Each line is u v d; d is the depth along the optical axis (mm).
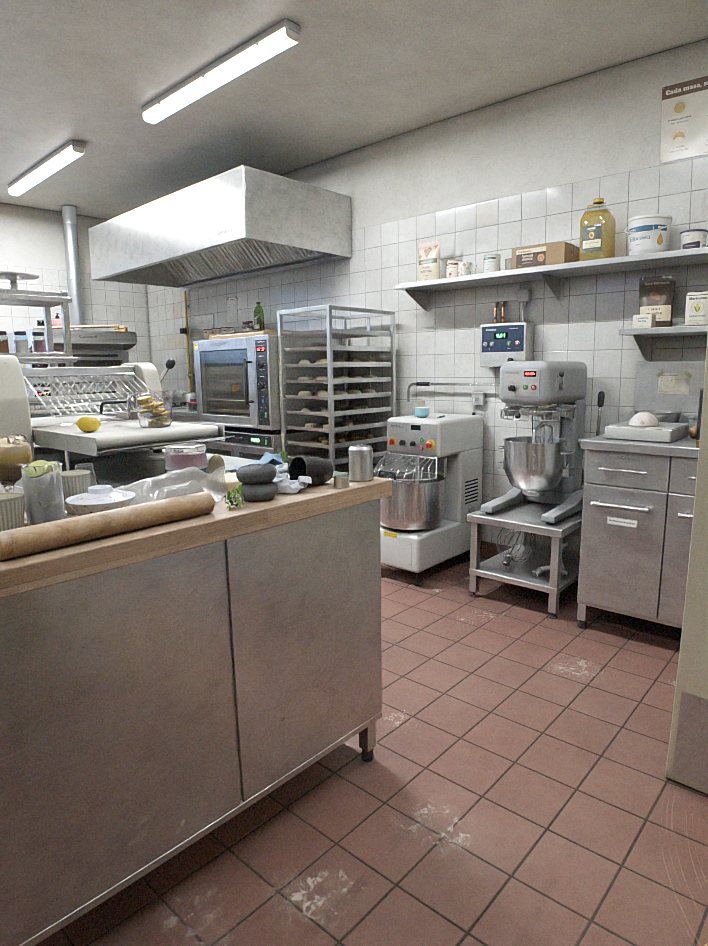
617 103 2898
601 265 2834
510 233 3387
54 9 2322
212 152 4035
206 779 1341
